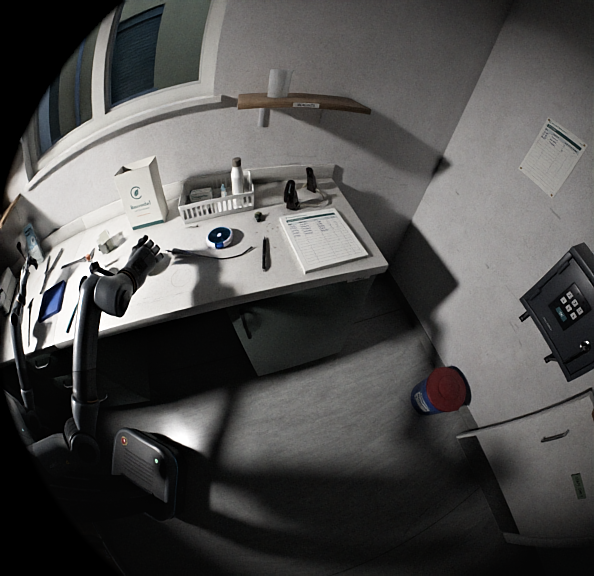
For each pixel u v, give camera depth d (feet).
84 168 0.998
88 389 0.620
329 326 3.233
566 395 2.427
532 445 2.517
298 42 1.471
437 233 4.435
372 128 2.850
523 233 2.847
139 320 1.345
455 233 4.033
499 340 3.584
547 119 1.888
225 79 1.485
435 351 5.169
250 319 2.243
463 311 4.247
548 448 2.234
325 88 2.109
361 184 3.661
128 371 2.262
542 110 1.889
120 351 2.182
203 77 1.400
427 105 2.767
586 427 1.719
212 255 1.930
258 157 2.513
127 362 2.311
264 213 2.444
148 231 1.844
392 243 5.445
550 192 2.283
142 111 1.221
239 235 2.160
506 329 3.426
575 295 1.678
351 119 2.616
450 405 3.834
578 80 1.159
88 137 0.790
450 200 3.934
